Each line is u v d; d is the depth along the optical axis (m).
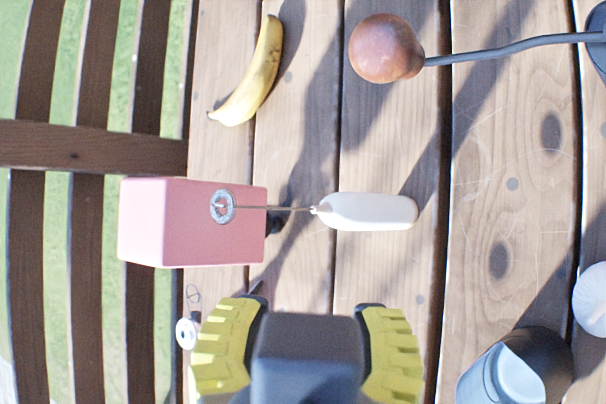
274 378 0.107
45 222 2.702
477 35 0.457
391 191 0.516
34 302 1.073
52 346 2.664
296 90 0.595
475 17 0.457
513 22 0.433
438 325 0.502
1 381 3.359
